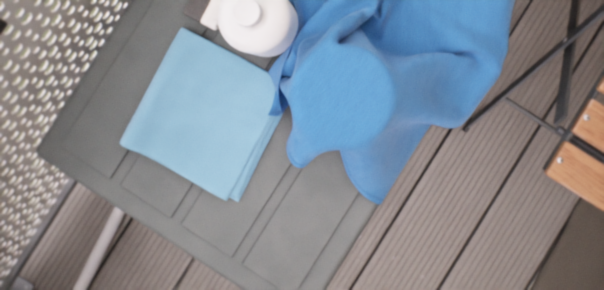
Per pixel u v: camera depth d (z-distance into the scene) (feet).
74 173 2.227
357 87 1.854
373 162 1.973
